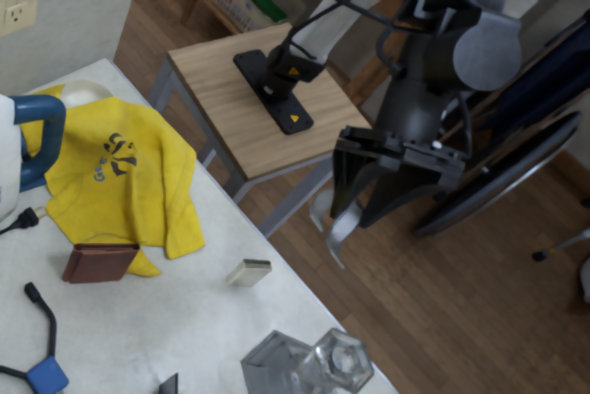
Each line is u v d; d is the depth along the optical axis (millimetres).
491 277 2010
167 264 833
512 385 1800
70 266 743
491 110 1958
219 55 1178
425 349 1814
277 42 1232
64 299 777
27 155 856
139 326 776
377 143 582
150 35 2364
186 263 839
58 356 735
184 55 1160
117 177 837
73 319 765
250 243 877
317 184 1282
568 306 2001
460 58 494
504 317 1930
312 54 975
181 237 855
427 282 1951
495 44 493
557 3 2139
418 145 549
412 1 579
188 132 2121
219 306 812
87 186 854
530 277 2040
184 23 2430
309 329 817
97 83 951
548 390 1813
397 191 600
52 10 833
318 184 1284
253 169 1034
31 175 839
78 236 829
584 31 1490
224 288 828
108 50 1026
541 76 1564
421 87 562
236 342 788
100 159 868
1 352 726
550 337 1920
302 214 2012
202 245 848
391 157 563
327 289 1868
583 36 1479
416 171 584
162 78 1203
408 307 1885
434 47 528
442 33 537
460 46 494
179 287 817
